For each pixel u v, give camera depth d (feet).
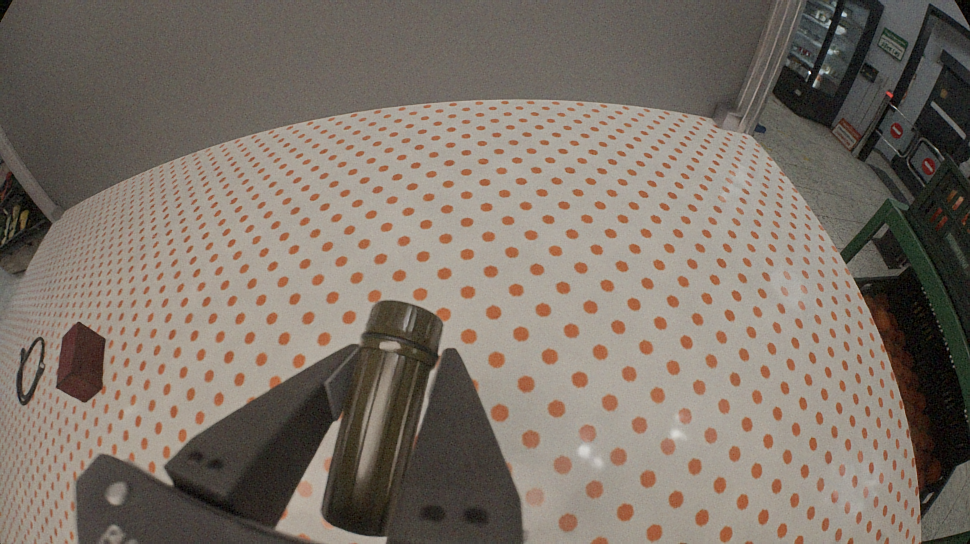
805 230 1.041
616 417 0.697
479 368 0.777
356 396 0.337
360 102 1.490
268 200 1.162
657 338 0.804
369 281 0.924
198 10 0.850
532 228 1.025
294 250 1.002
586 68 1.383
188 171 1.398
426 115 1.461
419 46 1.276
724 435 0.641
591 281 0.910
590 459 0.647
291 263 0.971
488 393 0.742
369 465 0.301
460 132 1.356
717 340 0.789
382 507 0.291
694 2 1.005
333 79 1.359
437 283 0.916
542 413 0.712
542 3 1.117
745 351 0.763
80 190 1.418
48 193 1.265
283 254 0.994
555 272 0.929
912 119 5.450
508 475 0.199
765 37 1.018
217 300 0.894
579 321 0.841
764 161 1.327
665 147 1.316
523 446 0.671
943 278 0.618
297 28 1.098
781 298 0.854
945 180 0.530
